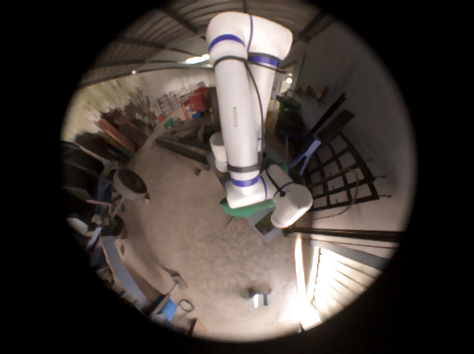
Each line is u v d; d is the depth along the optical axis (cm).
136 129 185.9
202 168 145.4
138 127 191.2
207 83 688.8
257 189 25.3
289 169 73.2
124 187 52.1
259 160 20.9
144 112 206.9
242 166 20.5
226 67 9.2
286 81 539.2
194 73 405.9
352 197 32.8
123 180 54.7
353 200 25.6
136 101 132.4
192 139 197.4
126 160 168.7
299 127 146.3
